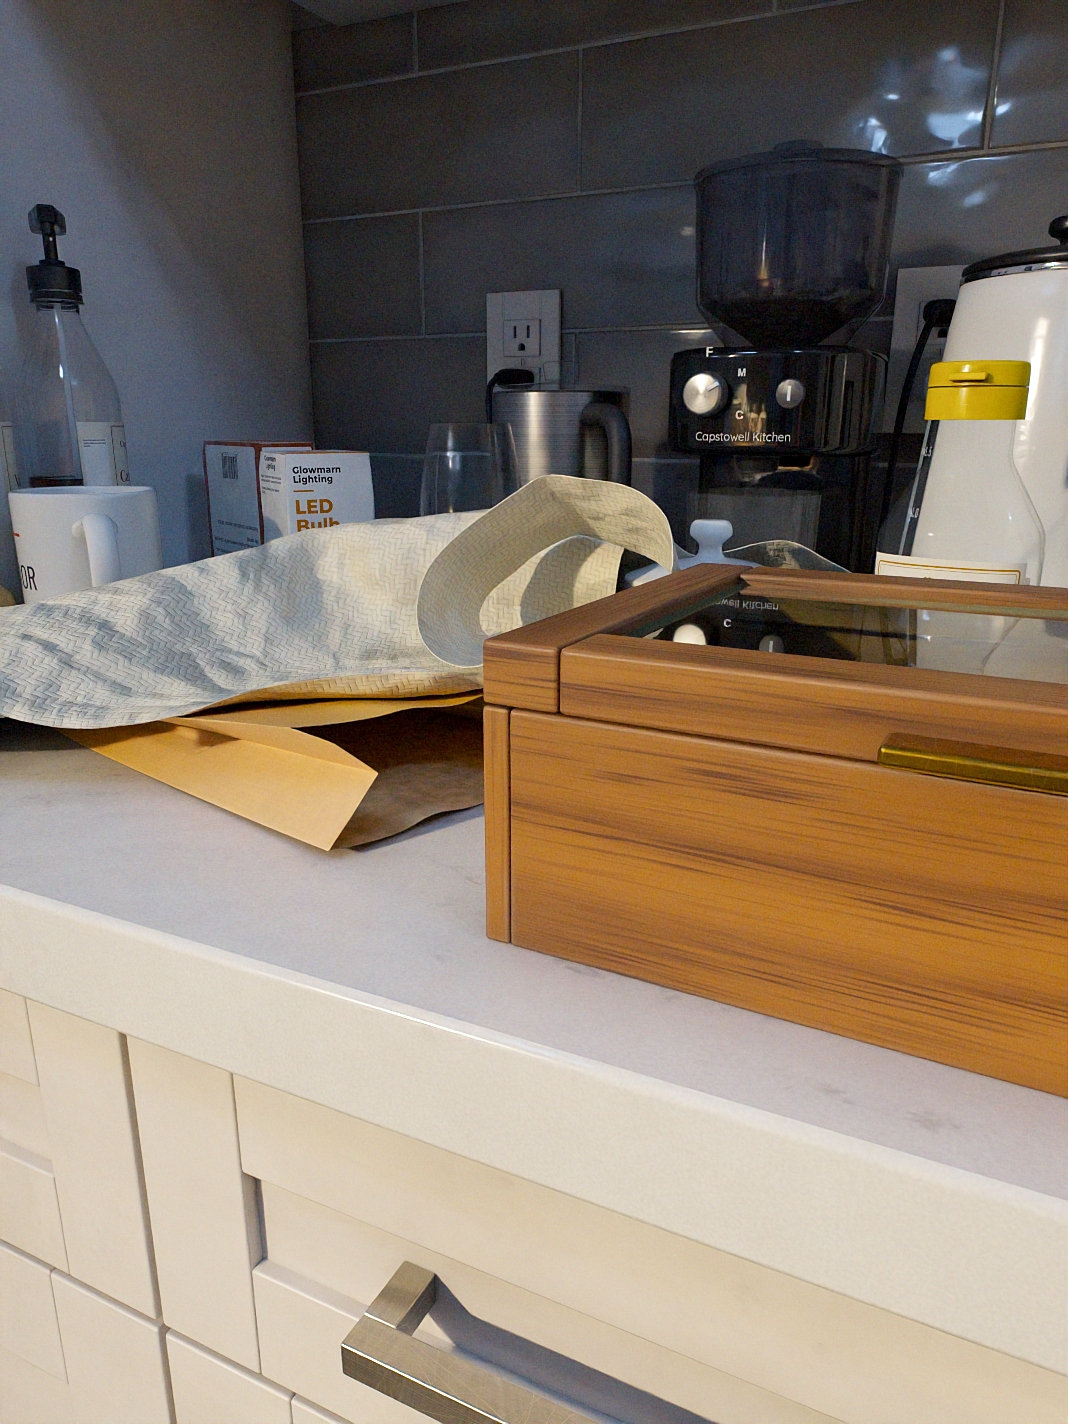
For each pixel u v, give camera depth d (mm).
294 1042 262
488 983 254
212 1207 327
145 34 759
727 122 753
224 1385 350
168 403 824
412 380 926
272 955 267
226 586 453
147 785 391
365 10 837
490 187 847
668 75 763
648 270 806
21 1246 390
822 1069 221
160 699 396
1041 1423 214
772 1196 208
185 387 837
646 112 777
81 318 741
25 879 311
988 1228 189
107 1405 391
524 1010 242
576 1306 266
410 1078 246
